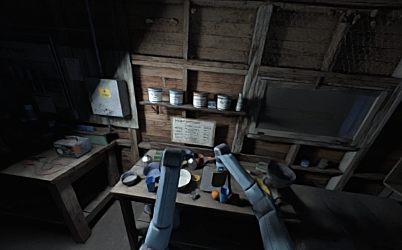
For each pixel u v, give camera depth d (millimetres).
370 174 1383
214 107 1151
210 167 1250
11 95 1430
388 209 1118
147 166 1141
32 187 1520
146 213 1295
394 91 1055
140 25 1146
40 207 1358
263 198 601
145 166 1126
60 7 1160
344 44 1045
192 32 1125
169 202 465
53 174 988
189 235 1256
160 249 439
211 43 1140
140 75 1307
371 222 1016
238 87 1251
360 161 1305
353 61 1080
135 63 1186
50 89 1352
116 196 1735
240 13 1042
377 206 1134
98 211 1463
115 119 1404
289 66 1142
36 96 1398
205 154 1446
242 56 1151
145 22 1134
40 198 1355
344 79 1060
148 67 1271
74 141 1176
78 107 1396
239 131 1325
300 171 1527
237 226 1355
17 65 1292
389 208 1126
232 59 1168
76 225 1204
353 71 1106
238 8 1034
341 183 1428
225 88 1267
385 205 1148
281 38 1074
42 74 1299
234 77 1223
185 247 1324
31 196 1364
